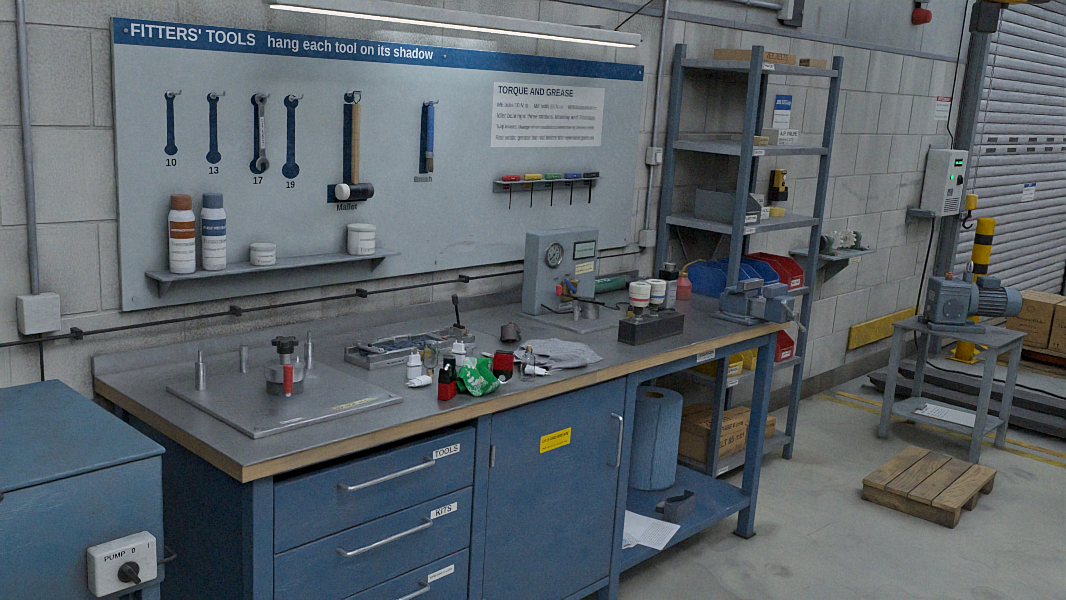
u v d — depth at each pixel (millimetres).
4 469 1759
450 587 2568
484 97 3256
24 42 2190
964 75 6367
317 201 2852
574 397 2798
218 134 2581
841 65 4222
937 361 6583
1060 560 3762
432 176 3158
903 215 6100
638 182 4013
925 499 4023
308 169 2808
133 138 2417
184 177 2535
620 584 3370
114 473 1839
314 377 2518
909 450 4571
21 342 2301
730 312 3521
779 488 4282
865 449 4830
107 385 2415
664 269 3459
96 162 2384
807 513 4042
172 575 2412
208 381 2434
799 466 4552
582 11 3557
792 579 3481
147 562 1877
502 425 2591
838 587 3445
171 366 2578
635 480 3746
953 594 3447
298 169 2783
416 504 2422
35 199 2297
